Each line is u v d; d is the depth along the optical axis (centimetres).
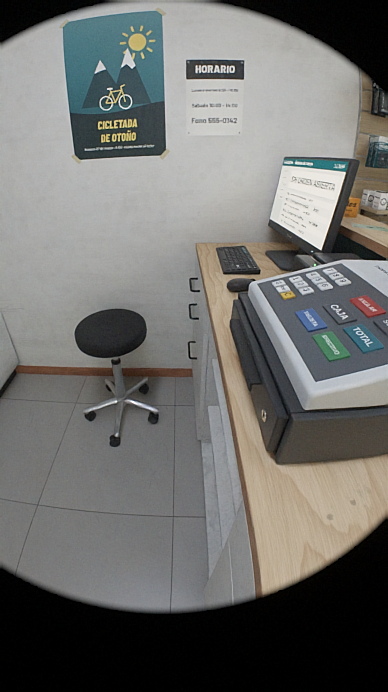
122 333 118.3
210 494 103.7
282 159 113.8
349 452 34.2
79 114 108.6
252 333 48.8
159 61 97.6
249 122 107.4
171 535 98.8
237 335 50.1
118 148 115.2
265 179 118.6
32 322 164.3
